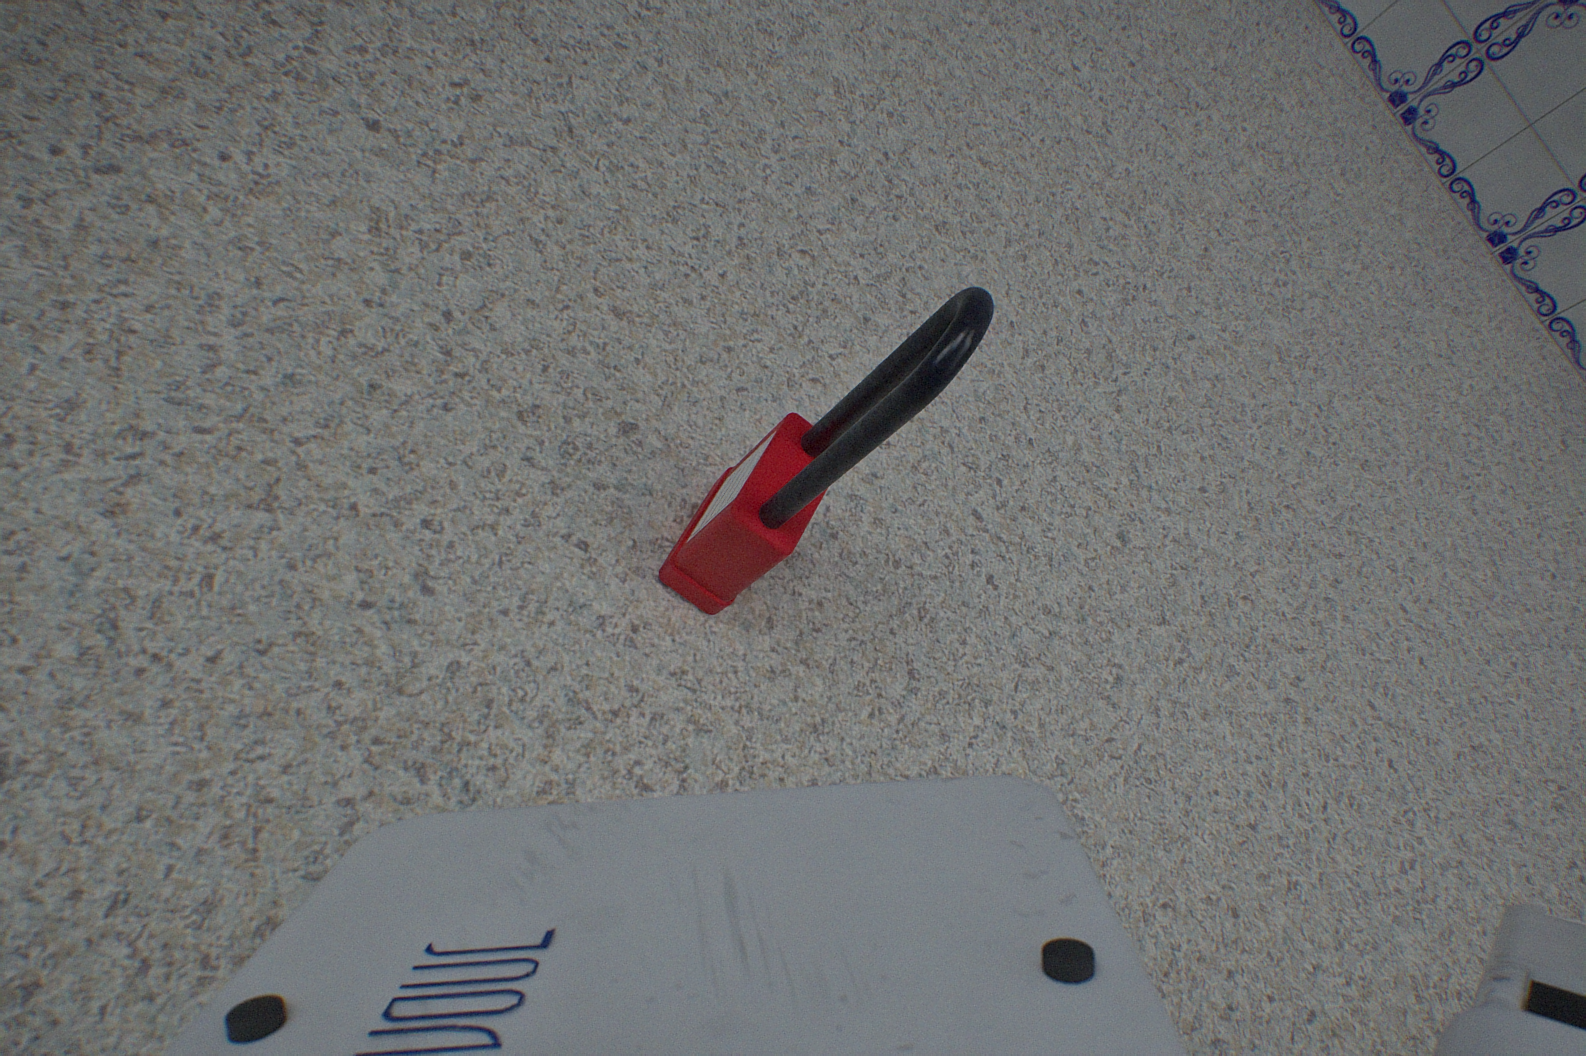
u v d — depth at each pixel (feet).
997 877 0.353
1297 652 1.502
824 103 1.416
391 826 0.426
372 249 1.029
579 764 0.952
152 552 0.850
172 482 0.874
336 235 1.016
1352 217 2.023
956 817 0.397
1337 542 1.641
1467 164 2.210
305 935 0.352
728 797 0.428
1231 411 1.627
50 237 0.896
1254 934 1.277
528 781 0.926
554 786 0.935
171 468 0.877
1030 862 0.361
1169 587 1.420
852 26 1.499
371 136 1.071
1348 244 1.980
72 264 0.897
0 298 0.863
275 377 0.943
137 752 0.800
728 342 1.200
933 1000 0.293
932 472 1.284
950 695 1.180
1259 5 2.131
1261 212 1.870
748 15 1.402
